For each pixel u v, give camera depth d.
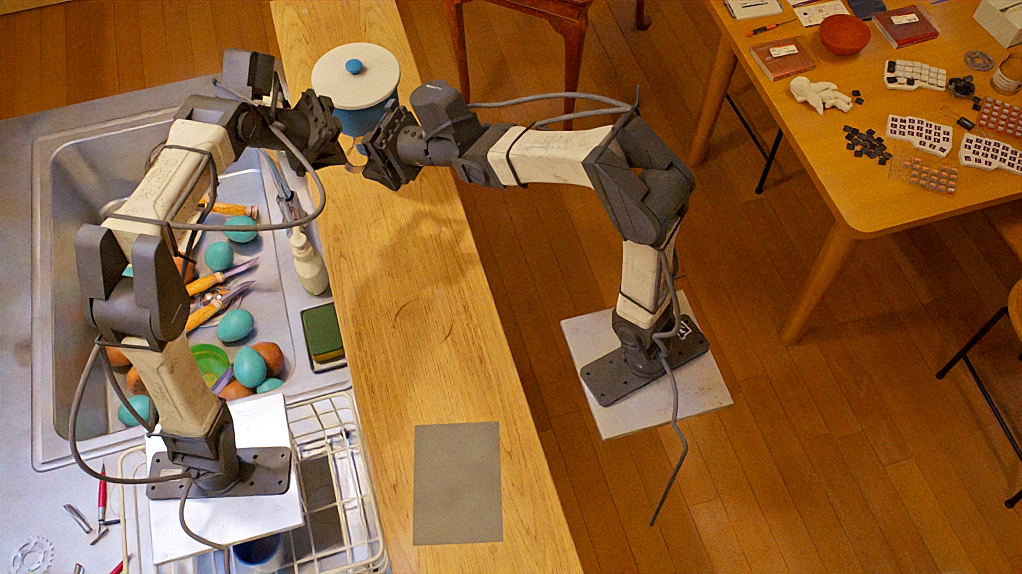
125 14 3.192
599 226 2.661
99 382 1.650
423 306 1.367
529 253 2.612
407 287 1.386
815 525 2.170
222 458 1.116
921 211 1.796
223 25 3.154
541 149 1.022
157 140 1.812
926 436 2.291
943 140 1.888
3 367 1.486
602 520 2.184
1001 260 2.579
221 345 1.717
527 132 1.074
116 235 0.886
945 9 2.116
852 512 2.187
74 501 1.360
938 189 1.825
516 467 1.227
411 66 1.646
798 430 2.304
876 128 1.916
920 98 1.962
